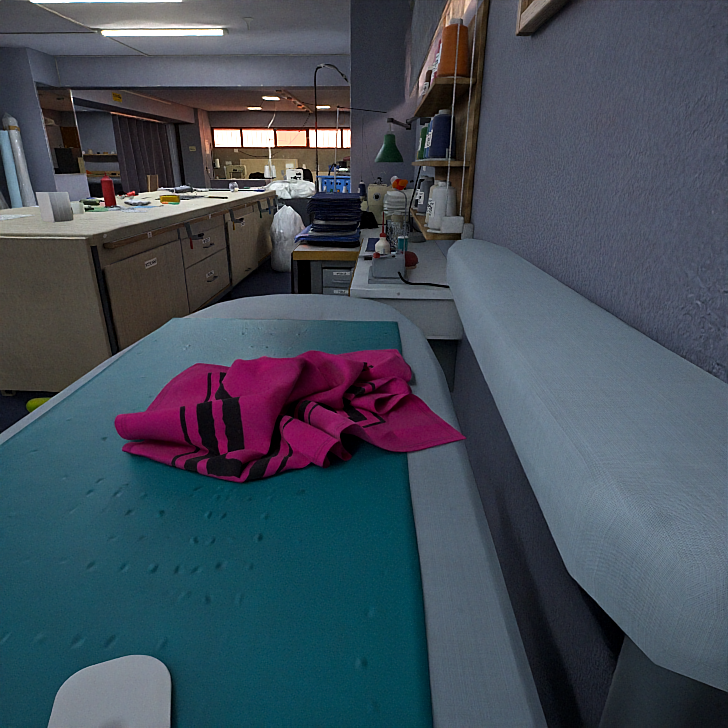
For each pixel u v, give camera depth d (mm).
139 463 403
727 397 220
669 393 224
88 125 11546
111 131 11571
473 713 222
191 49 5520
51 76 5835
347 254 2054
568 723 500
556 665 536
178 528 332
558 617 533
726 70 290
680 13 336
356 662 243
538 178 636
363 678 235
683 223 328
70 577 292
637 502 153
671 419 201
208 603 275
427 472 395
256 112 11945
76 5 3993
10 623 263
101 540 321
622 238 410
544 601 578
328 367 509
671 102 344
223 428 405
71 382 2454
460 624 264
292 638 255
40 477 385
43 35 4942
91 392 526
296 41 5136
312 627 261
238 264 4563
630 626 153
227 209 4090
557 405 212
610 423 197
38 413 485
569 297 385
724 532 139
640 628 149
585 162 489
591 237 471
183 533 327
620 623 158
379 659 244
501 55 854
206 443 405
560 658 525
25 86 5562
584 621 468
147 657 243
